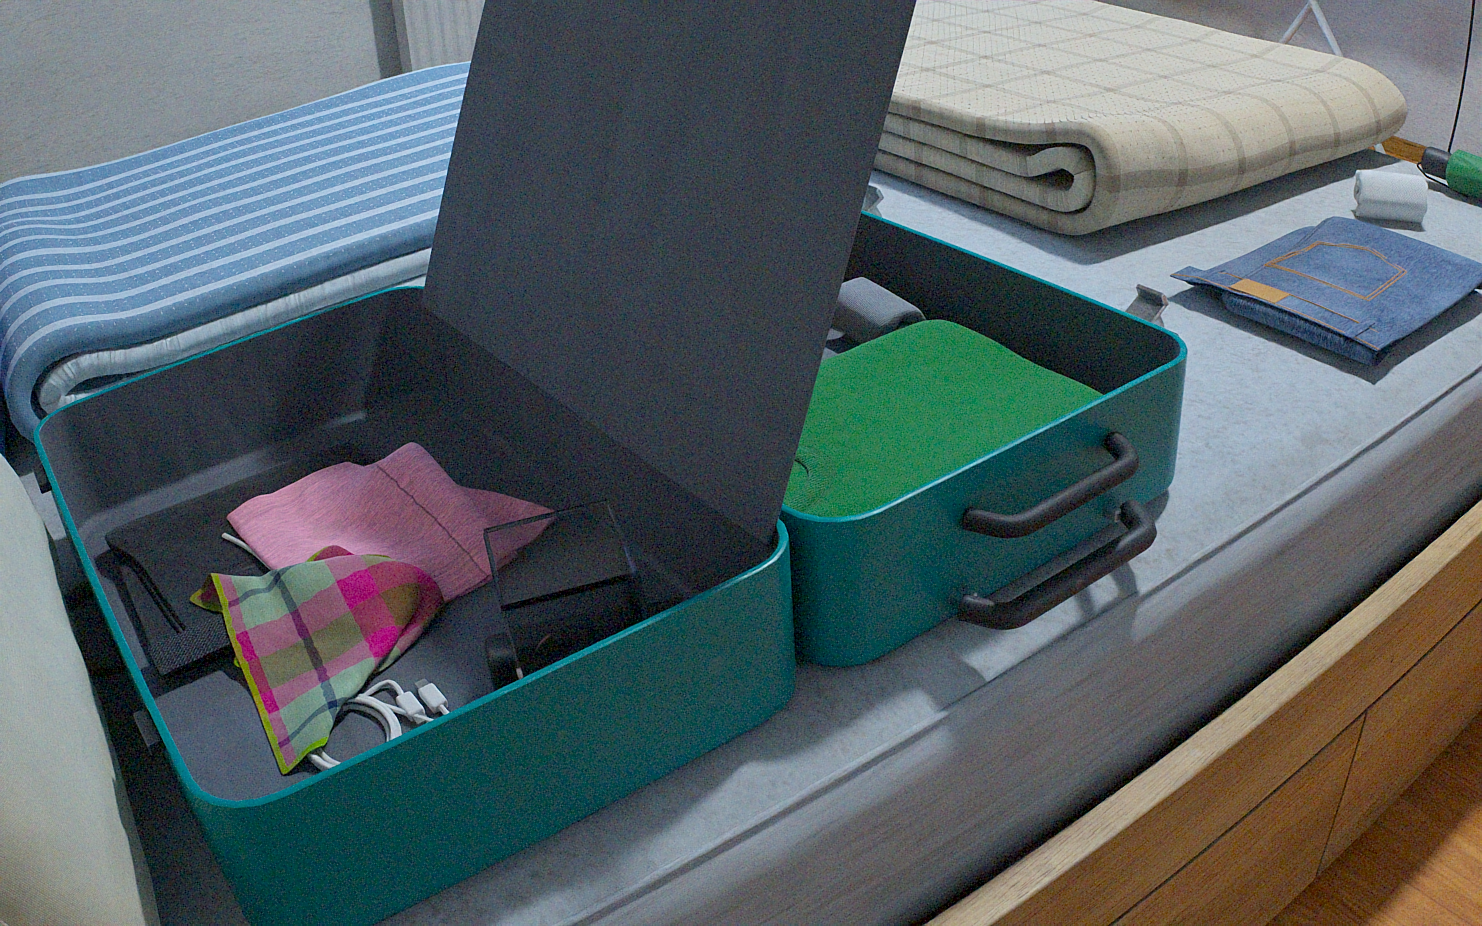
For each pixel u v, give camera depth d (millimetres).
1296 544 995
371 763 612
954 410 973
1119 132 1325
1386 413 1075
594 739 696
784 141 749
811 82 731
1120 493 918
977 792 843
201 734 780
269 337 1054
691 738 742
